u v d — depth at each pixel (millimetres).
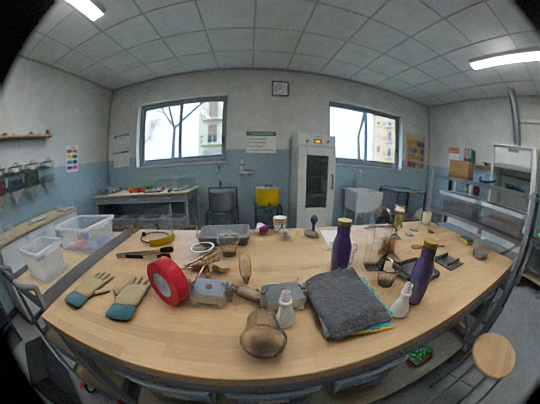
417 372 656
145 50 1531
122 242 868
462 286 488
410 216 3499
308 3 1147
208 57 2209
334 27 1529
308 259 802
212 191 2981
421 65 1852
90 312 312
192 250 753
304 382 354
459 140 2755
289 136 3201
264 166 3258
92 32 637
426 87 2508
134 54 1511
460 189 2880
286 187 3405
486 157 2136
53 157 1207
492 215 874
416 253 807
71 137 1531
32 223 733
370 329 392
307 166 3326
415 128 3538
